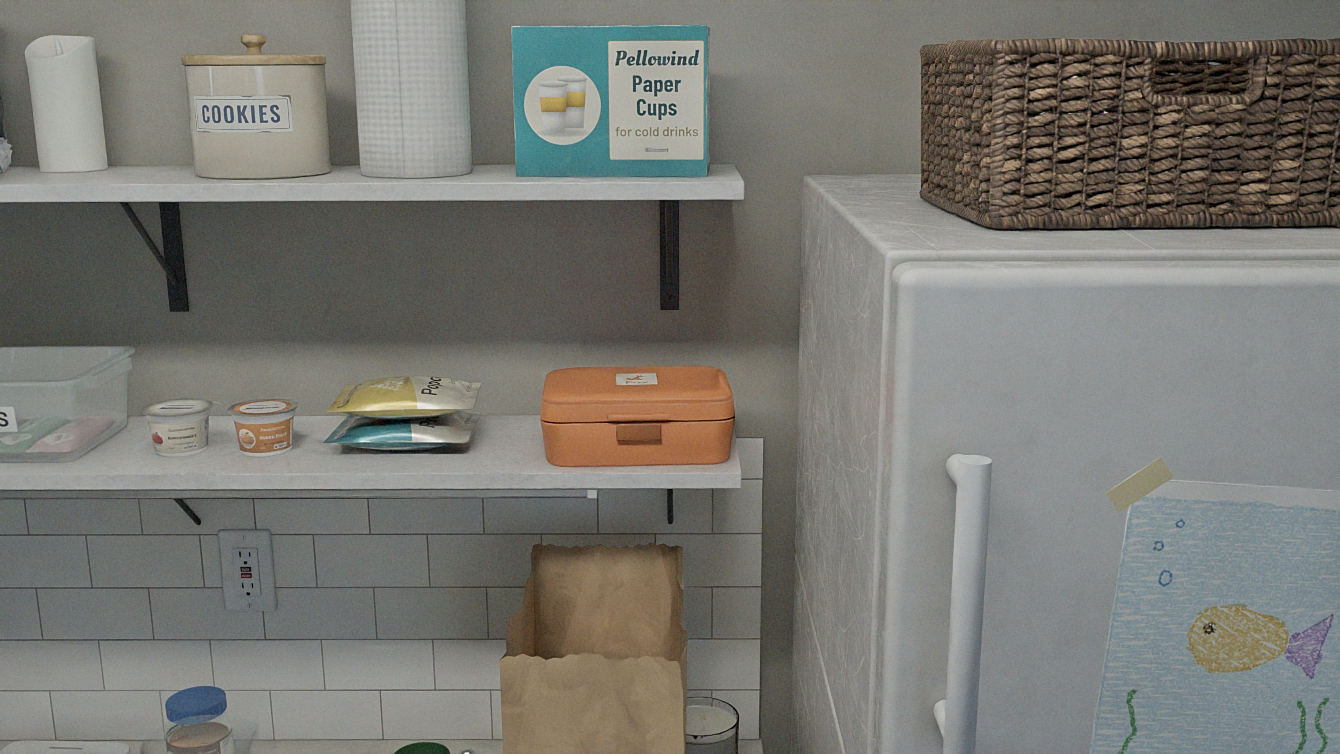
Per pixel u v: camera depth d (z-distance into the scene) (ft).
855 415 3.586
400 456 4.890
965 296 2.866
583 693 4.180
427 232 5.273
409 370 5.414
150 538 5.567
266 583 5.595
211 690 5.457
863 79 5.117
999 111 3.309
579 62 4.518
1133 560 3.013
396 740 5.792
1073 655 3.075
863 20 5.062
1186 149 3.356
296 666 5.710
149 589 5.624
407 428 4.876
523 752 4.205
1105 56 3.276
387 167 4.590
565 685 4.161
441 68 4.547
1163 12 5.050
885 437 3.073
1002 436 2.944
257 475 4.695
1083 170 3.360
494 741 5.780
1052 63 3.295
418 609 5.641
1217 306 2.869
